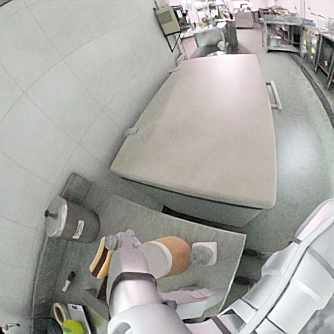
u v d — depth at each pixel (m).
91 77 0.472
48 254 0.309
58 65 0.327
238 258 0.240
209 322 0.051
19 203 0.258
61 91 0.371
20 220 0.251
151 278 0.096
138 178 0.465
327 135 0.995
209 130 0.467
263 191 0.302
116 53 0.550
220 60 0.776
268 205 0.288
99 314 0.195
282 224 0.830
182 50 1.157
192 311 0.082
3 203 0.201
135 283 0.082
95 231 0.369
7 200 0.217
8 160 0.228
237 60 0.716
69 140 0.442
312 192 0.836
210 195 0.355
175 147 0.476
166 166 0.445
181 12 0.717
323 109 1.158
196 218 1.120
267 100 0.456
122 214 0.399
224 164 0.381
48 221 0.275
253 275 0.703
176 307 0.081
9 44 0.126
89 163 0.538
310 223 0.073
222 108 0.507
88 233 0.343
